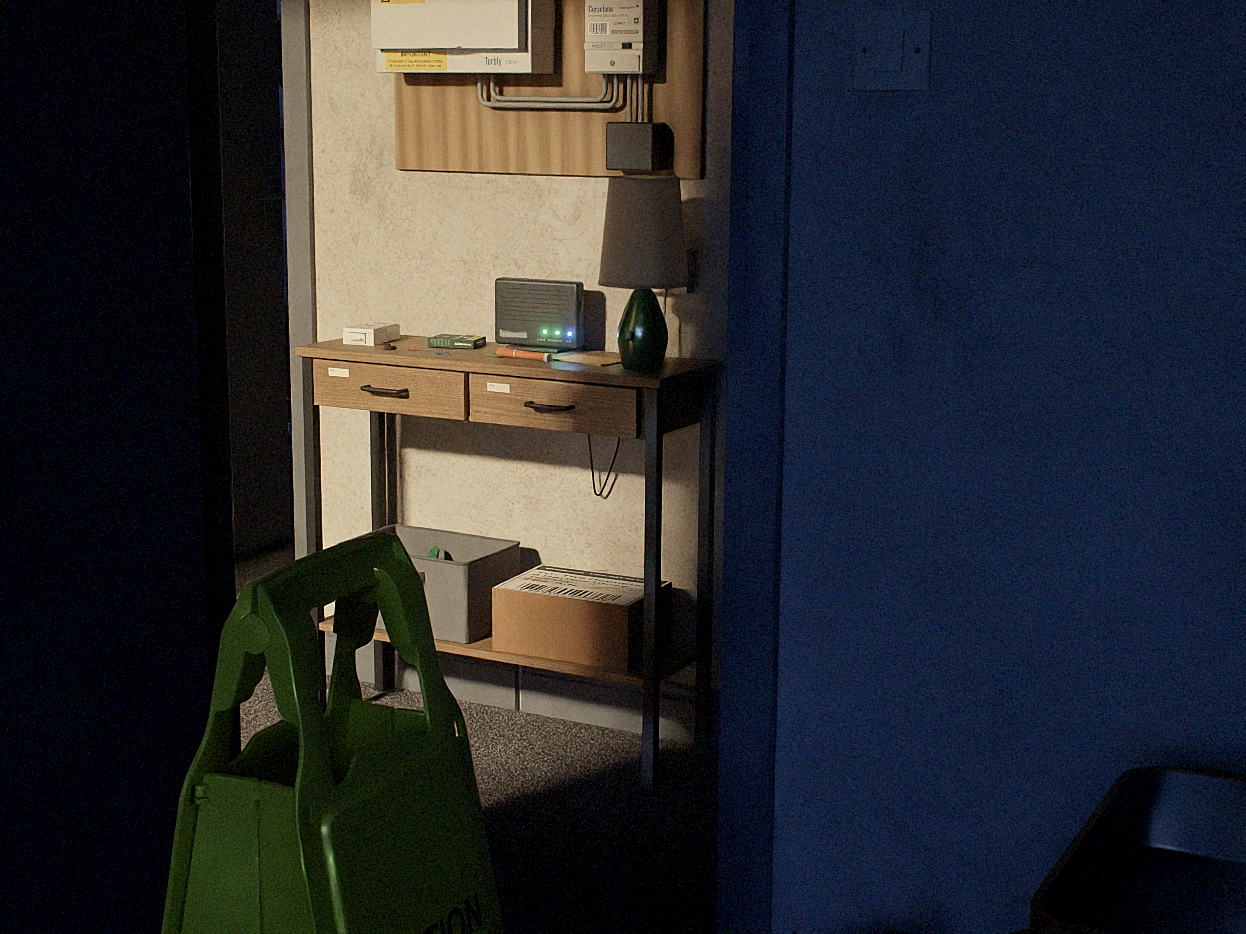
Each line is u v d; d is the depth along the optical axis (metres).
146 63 2.410
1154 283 1.939
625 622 3.627
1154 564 1.989
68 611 2.367
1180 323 1.934
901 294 2.072
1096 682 2.041
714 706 3.839
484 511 4.045
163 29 2.435
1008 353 2.025
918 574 2.118
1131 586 2.005
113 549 2.436
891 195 2.058
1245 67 1.862
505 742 3.878
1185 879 1.790
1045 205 1.979
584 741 3.888
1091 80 1.935
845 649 2.177
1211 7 1.867
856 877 2.220
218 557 2.704
